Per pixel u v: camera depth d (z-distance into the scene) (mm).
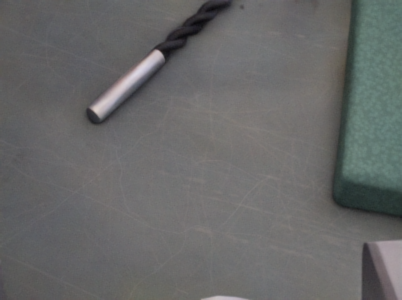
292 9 406
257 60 391
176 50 390
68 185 354
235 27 399
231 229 350
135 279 337
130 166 361
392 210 353
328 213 357
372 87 363
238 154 367
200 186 358
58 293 332
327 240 351
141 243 345
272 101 381
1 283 182
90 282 335
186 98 378
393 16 382
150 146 366
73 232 345
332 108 381
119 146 365
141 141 367
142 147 365
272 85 385
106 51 387
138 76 374
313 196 360
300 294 339
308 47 396
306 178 364
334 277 343
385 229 355
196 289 337
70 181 355
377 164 345
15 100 372
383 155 347
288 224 353
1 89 374
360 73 366
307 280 342
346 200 352
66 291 333
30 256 339
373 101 359
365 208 355
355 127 353
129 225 348
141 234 346
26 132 365
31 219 346
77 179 356
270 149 369
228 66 388
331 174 365
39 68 381
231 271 342
